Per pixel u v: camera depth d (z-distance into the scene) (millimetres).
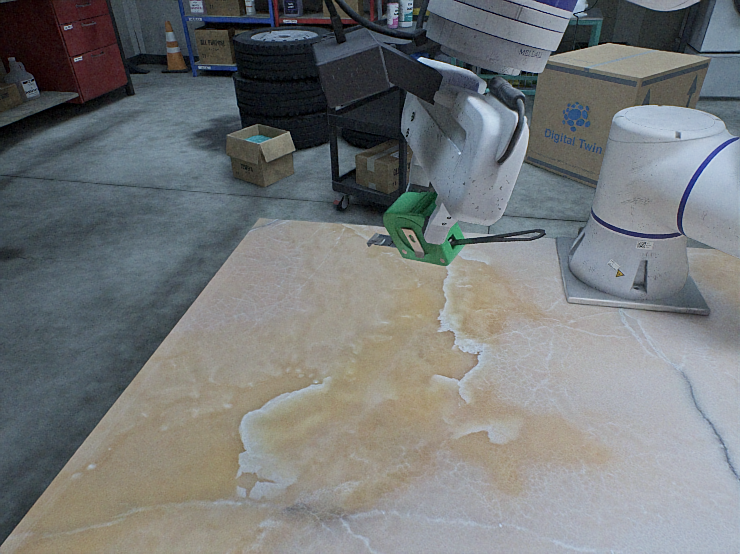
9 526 1412
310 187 3147
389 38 2493
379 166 2688
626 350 852
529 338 881
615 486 652
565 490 648
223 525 621
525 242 1140
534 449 698
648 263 919
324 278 1042
